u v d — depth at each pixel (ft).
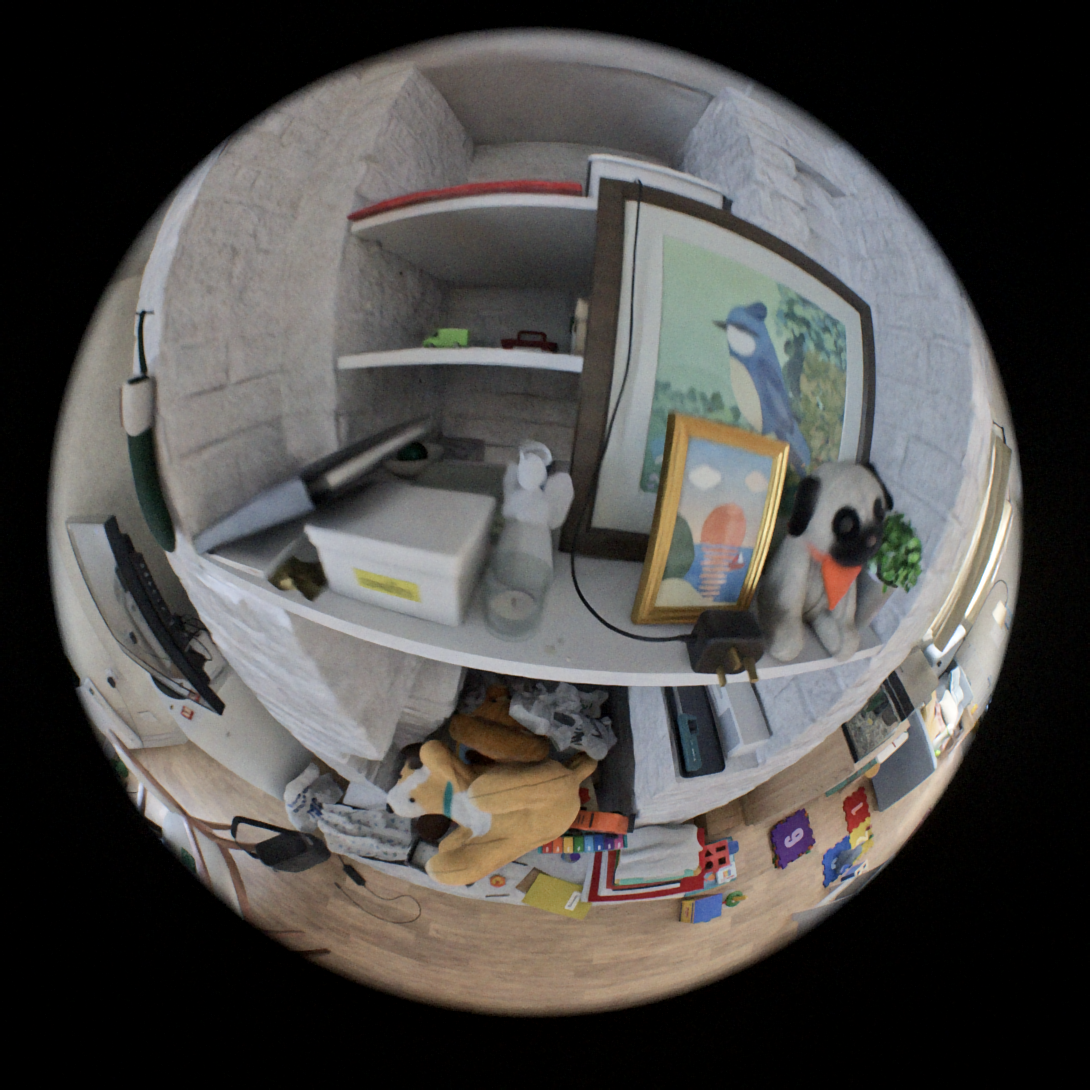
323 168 0.503
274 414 1.157
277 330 0.987
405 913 1.228
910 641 0.617
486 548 0.946
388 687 1.532
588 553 1.097
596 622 0.828
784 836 1.794
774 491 0.711
